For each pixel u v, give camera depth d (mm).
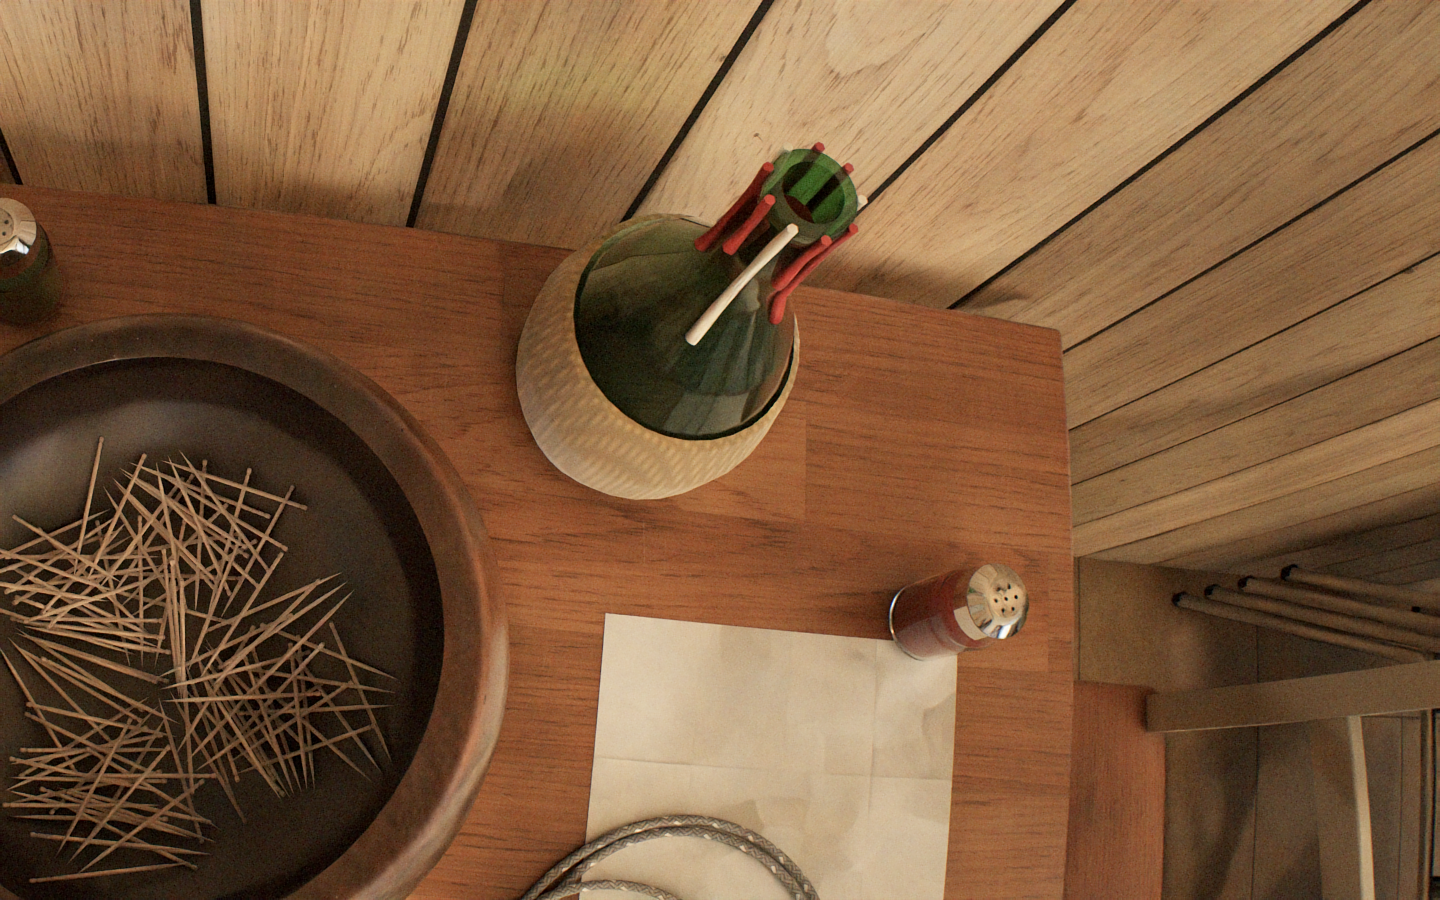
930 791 574
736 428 494
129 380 568
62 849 532
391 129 615
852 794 575
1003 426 628
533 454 622
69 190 660
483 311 642
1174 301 641
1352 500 960
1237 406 785
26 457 572
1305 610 1075
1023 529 612
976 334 642
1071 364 768
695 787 577
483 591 474
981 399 632
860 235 644
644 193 644
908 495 617
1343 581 1020
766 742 582
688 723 585
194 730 560
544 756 582
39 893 511
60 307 642
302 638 554
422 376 633
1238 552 1224
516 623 599
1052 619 598
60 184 728
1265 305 618
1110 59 439
